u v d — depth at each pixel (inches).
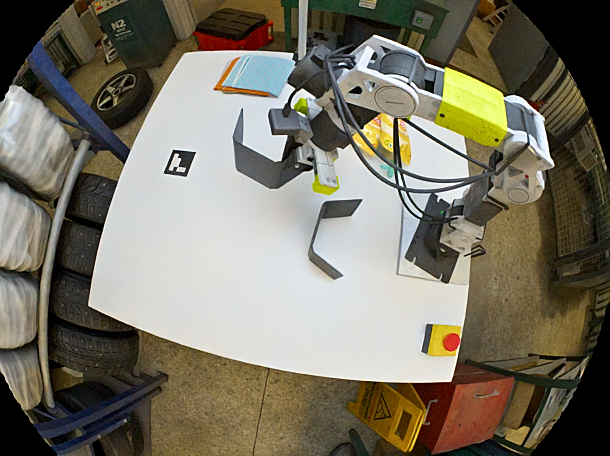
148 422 41.65
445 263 21.28
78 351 27.32
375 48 9.54
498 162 9.93
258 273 22.20
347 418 48.21
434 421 32.35
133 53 60.51
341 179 24.02
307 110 15.18
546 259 55.26
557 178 61.97
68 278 29.00
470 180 9.27
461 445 27.64
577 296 51.58
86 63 76.35
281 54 27.97
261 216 23.27
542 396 25.45
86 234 30.52
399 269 21.57
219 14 61.87
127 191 23.99
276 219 23.21
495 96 7.69
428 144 25.03
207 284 21.99
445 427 28.97
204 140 25.08
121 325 34.76
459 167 24.49
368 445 46.26
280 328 21.20
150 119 25.99
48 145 15.94
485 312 52.73
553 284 52.13
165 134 25.40
